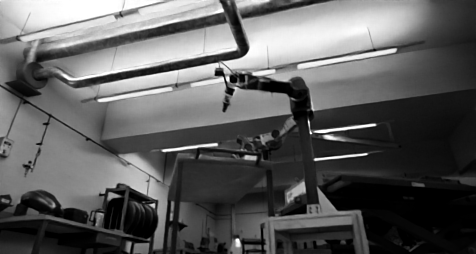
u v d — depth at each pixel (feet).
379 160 22.928
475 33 12.999
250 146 6.554
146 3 11.340
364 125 17.239
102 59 14.072
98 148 15.992
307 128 5.477
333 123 14.932
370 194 6.051
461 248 6.525
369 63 14.212
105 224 15.259
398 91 13.203
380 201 6.613
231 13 8.186
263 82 4.997
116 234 13.205
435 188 5.743
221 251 29.032
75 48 11.918
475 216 8.728
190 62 10.014
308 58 14.254
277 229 4.237
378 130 21.099
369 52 11.843
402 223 6.569
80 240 12.288
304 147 5.330
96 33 11.664
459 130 20.426
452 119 19.852
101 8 11.508
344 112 13.992
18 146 11.650
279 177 24.270
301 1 10.096
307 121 5.540
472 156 19.206
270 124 14.914
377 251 15.209
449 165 21.554
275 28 12.553
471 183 7.048
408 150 22.734
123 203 15.831
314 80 14.539
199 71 14.978
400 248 7.829
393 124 20.338
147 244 19.234
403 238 16.018
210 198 7.426
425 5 11.639
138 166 19.399
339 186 5.460
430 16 12.125
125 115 16.538
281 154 24.680
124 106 16.865
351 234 5.119
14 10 11.522
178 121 15.447
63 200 13.367
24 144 11.905
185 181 6.195
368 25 12.493
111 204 15.743
